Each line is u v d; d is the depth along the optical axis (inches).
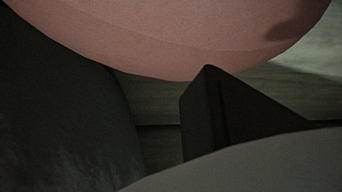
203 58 6.45
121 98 10.54
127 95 11.40
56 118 8.66
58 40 6.69
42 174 8.06
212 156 2.02
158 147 12.85
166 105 11.83
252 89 3.24
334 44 11.33
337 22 10.88
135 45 6.34
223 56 6.49
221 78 3.14
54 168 8.22
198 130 2.87
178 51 6.36
